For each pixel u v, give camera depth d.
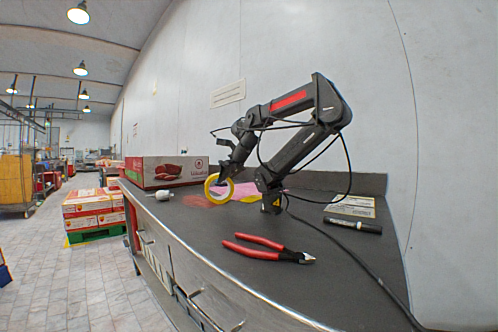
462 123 0.345
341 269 0.196
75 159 7.630
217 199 0.563
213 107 1.337
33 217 1.547
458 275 0.305
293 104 0.382
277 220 0.409
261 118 0.470
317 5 0.707
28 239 1.028
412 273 0.452
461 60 0.307
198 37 1.543
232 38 1.181
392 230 0.280
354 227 0.314
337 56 0.681
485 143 0.279
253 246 0.284
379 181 0.572
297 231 0.339
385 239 0.252
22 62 2.297
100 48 3.090
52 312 0.465
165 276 0.774
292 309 0.140
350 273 0.183
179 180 0.849
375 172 0.585
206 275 0.234
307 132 0.356
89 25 2.296
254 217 0.434
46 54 2.539
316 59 0.756
